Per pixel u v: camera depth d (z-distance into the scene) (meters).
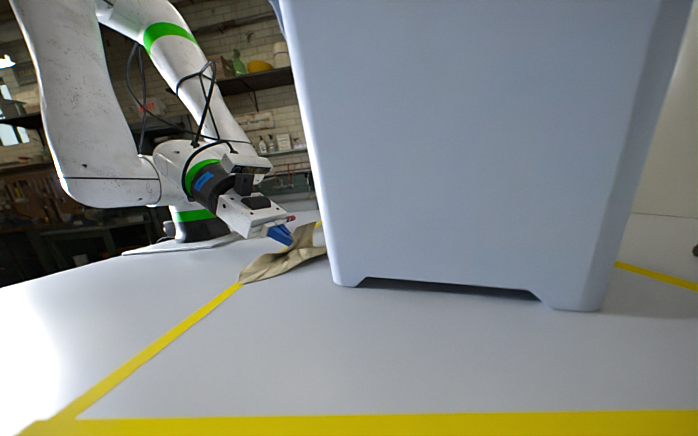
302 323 0.176
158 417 0.109
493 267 0.167
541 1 0.118
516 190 0.147
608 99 0.118
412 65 0.151
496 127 0.142
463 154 0.154
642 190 0.414
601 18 0.112
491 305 0.173
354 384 0.115
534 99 0.131
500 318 0.156
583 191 0.133
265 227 0.355
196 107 0.496
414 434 0.089
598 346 0.123
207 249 0.514
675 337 0.124
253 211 0.357
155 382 0.131
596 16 0.112
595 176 0.129
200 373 0.134
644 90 0.113
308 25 0.172
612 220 0.133
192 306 0.226
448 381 0.111
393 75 0.157
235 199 0.363
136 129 2.628
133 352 0.162
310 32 0.173
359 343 0.146
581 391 0.100
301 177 2.592
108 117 0.416
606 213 0.132
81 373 0.145
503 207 0.153
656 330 0.130
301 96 0.194
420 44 0.146
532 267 0.156
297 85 0.195
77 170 0.397
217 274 0.322
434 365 0.122
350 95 0.174
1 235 2.518
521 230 0.153
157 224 2.918
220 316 0.200
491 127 0.143
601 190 0.130
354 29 0.159
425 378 0.115
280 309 0.201
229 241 0.589
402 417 0.096
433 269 0.188
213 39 2.327
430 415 0.096
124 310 0.234
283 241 0.364
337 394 0.111
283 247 0.452
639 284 0.180
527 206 0.147
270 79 2.208
